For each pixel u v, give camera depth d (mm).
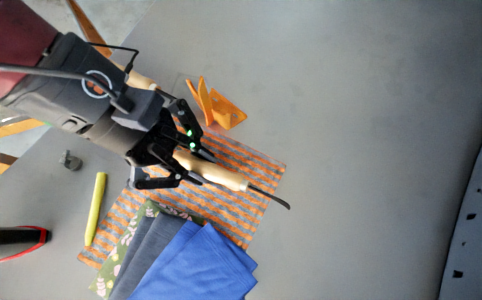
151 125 254
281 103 473
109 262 376
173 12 534
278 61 500
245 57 502
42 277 388
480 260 334
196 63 498
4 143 1414
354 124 459
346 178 430
